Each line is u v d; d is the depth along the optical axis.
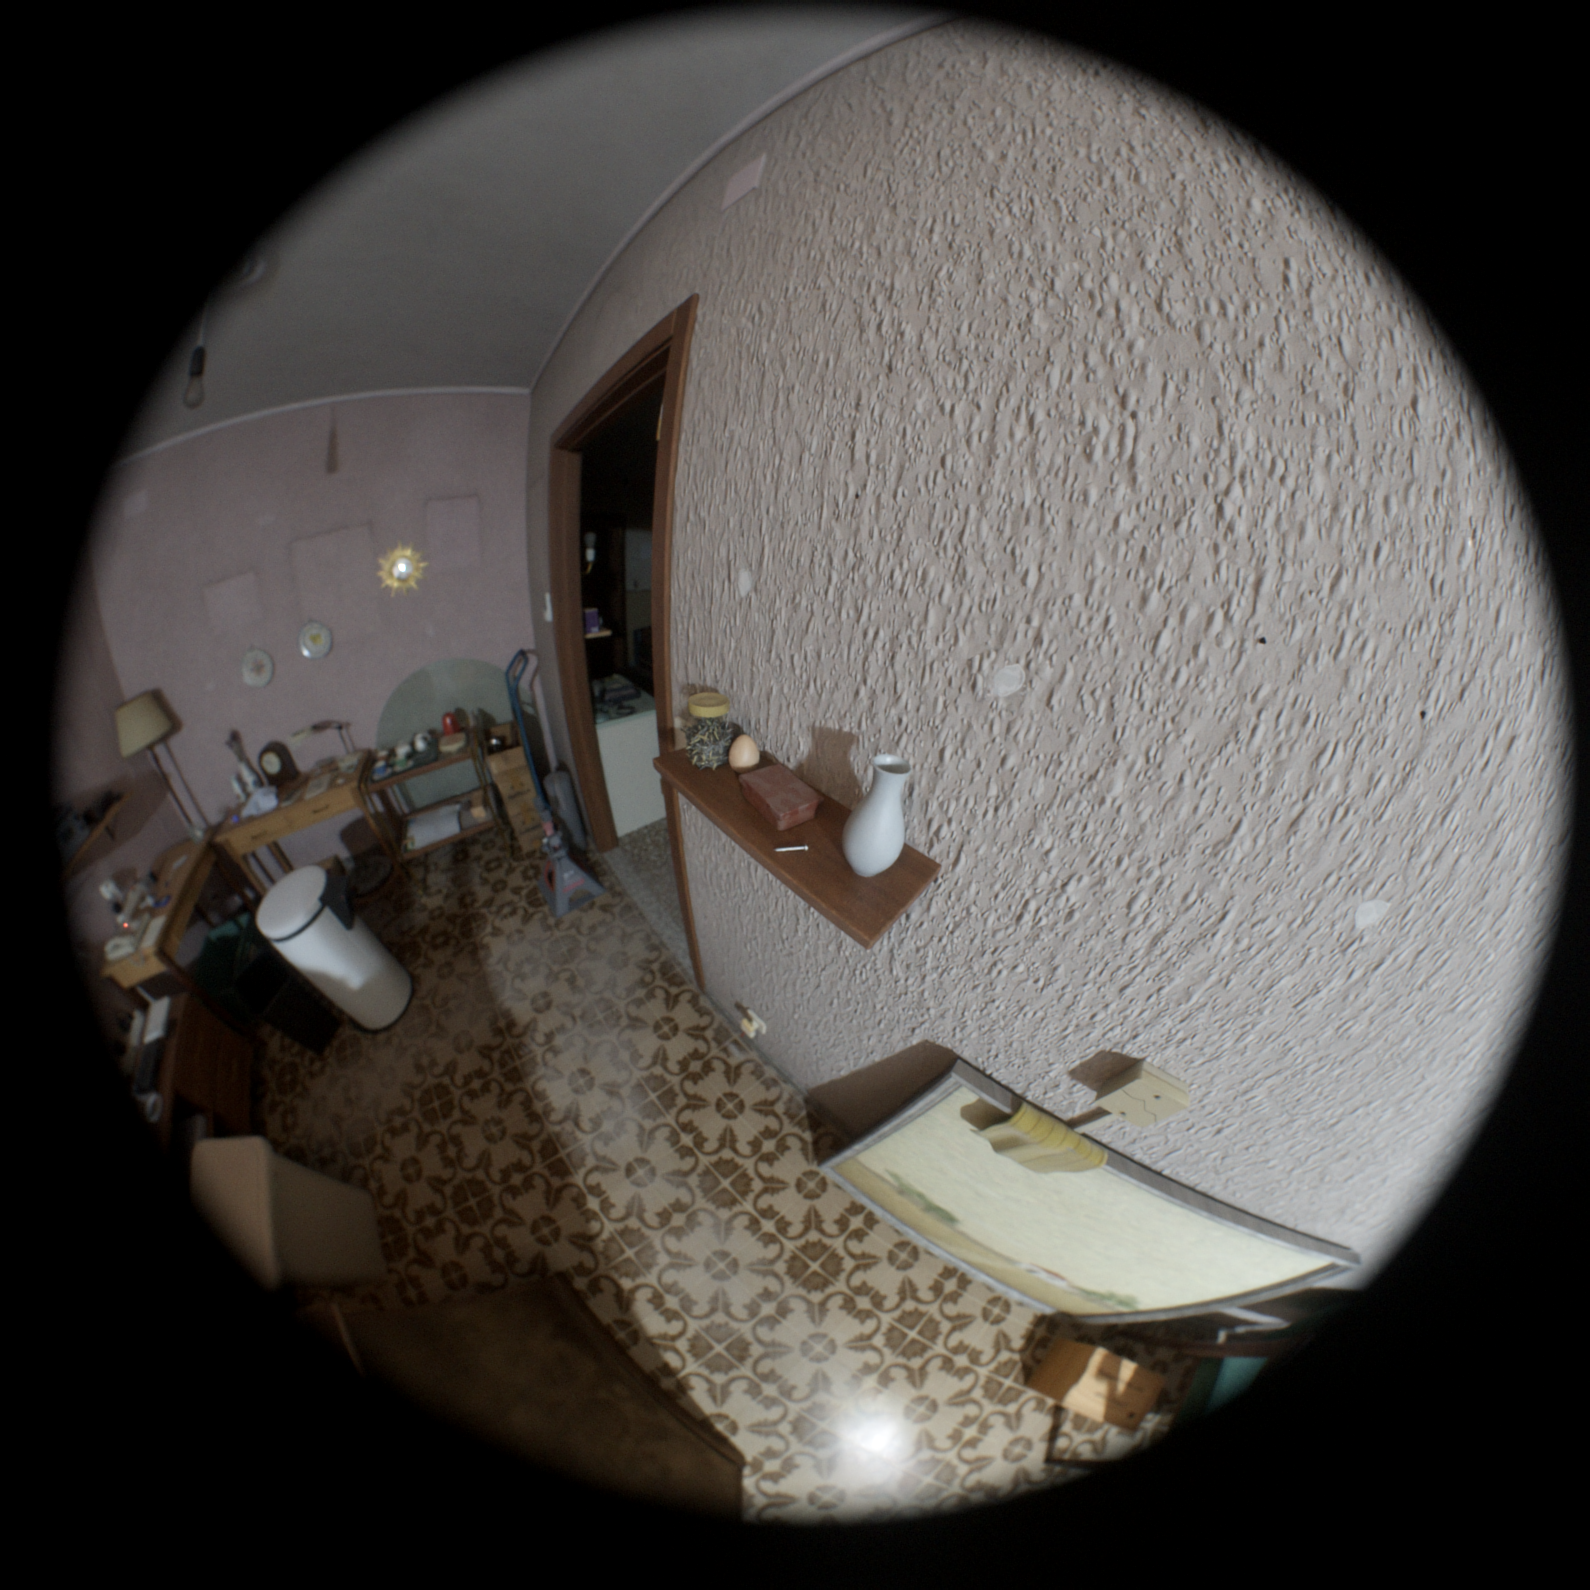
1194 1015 0.231
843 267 0.224
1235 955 0.200
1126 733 0.250
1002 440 0.234
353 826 1.312
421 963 1.097
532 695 2.043
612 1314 0.304
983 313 0.183
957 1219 0.517
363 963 0.741
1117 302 0.113
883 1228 0.664
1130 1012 0.285
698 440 0.474
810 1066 0.928
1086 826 0.293
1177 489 0.161
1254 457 0.109
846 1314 0.407
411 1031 0.835
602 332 0.581
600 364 0.624
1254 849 0.184
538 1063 0.962
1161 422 0.146
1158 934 0.257
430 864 1.576
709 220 0.265
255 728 0.712
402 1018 0.857
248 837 0.606
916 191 0.126
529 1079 0.897
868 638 0.398
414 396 0.752
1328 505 0.081
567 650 1.419
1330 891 0.131
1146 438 0.160
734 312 0.335
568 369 0.781
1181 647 0.201
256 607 0.571
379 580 1.081
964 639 0.326
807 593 0.434
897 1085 0.644
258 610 0.585
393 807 1.513
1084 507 0.216
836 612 0.415
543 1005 1.169
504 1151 0.642
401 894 1.342
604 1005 1.251
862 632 0.401
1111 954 0.295
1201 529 0.161
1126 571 0.212
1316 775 0.138
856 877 0.389
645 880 1.883
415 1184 0.386
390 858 1.301
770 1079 1.122
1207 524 0.156
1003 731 0.327
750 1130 0.944
